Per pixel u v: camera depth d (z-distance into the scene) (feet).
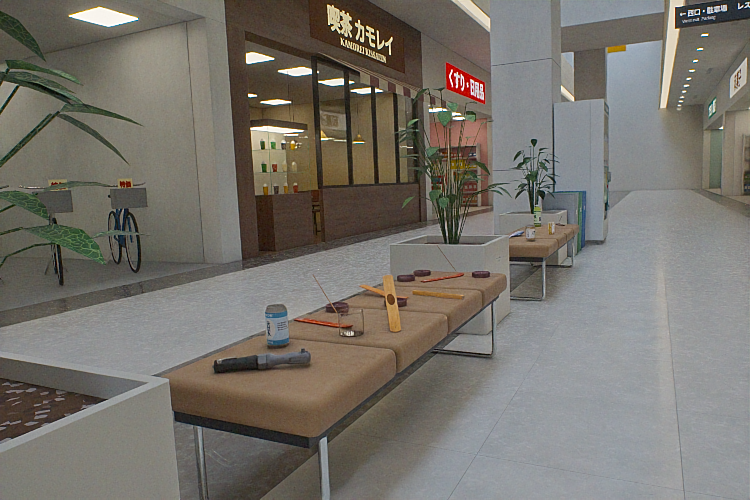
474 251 10.481
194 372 4.807
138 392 3.440
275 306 5.493
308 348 5.388
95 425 3.156
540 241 13.564
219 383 4.508
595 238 23.570
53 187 3.431
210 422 4.608
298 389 4.304
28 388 4.071
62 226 2.976
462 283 8.457
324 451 4.391
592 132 23.101
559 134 23.679
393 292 6.224
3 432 3.313
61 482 2.973
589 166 23.318
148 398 3.490
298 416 4.082
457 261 10.652
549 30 23.482
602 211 23.316
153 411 3.527
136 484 3.415
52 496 2.928
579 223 21.526
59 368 4.022
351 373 4.633
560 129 23.636
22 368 4.226
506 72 24.471
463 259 10.595
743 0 29.866
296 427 4.103
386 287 6.285
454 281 8.653
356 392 4.570
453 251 10.662
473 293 7.708
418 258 10.997
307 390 4.275
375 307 7.113
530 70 24.021
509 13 24.101
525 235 15.127
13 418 3.521
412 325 6.094
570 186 23.748
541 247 12.847
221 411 4.412
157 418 3.556
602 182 23.175
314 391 4.248
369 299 7.567
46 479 2.898
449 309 6.808
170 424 3.654
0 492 2.689
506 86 24.547
